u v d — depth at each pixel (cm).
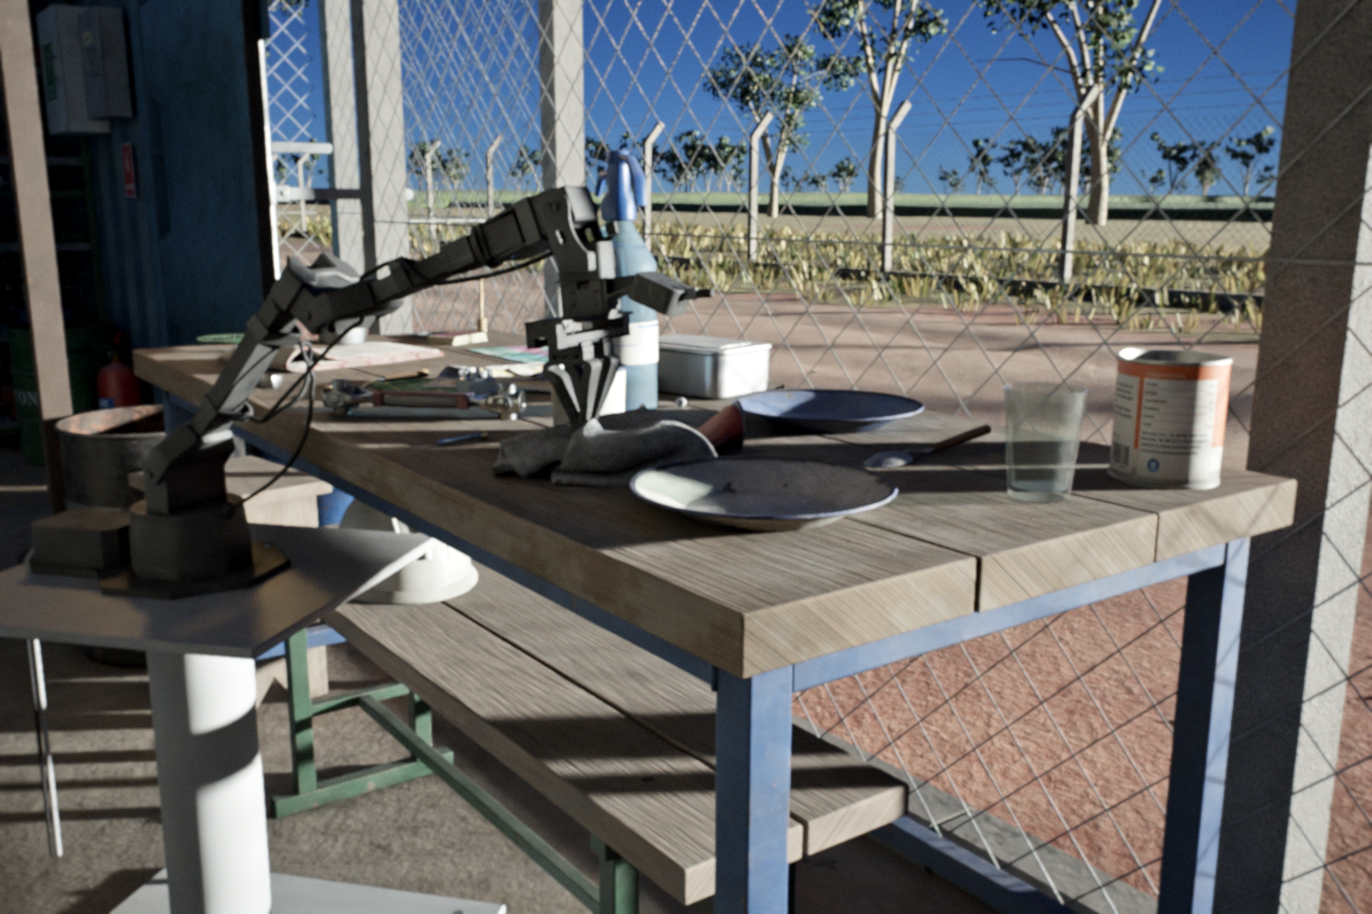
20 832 199.0
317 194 345.9
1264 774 135.6
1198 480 112.9
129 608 131.4
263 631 124.6
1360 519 131.3
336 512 285.4
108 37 422.6
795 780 122.6
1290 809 133.7
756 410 146.4
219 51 328.0
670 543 94.4
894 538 96.1
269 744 230.7
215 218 362.2
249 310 335.3
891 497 98.9
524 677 148.6
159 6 369.6
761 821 87.1
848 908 178.1
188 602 133.4
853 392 154.2
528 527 100.6
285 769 220.7
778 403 151.3
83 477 260.5
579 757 127.4
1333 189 122.0
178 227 396.9
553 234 112.8
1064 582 97.7
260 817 151.4
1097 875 173.7
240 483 240.0
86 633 123.9
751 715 84.7
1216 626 120.2
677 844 110.4
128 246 469.8
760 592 82.7
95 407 469.6
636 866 112.7
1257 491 113.1
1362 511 131.2
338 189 349.4
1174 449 112.1
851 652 89.8
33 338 277.4
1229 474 119.2
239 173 338.3
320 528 163.4
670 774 123.8
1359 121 119.3
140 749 228.6
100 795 211.1
